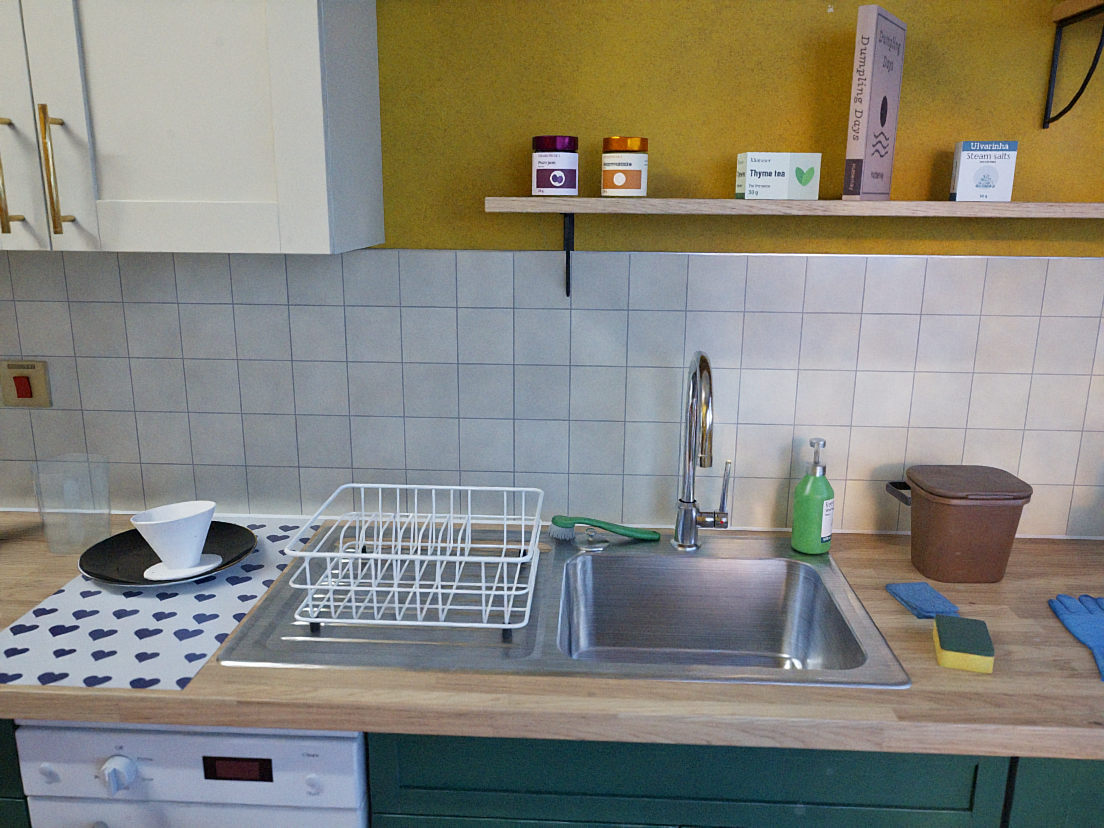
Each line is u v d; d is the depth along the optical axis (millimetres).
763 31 1435
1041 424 1560
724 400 1577
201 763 1129
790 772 1117
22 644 1198
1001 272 1500
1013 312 1515
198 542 1369
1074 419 1555
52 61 1192
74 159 1223
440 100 1486
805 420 1579
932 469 1464
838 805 1120
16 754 1159
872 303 1523
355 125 1346
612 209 1320
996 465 1582
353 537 1582
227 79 1195
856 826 1123
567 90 1472
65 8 1175
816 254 1507
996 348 1531
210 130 1212
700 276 1526
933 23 1420
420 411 1610
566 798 1134
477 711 1064
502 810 1143
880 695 1096
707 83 1458
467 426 1613
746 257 1515
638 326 1553
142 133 1217
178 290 1578
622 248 1530
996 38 1420
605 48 1453
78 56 1190
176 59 1191
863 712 1059
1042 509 1597
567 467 1622
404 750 1137
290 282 1564
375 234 1480
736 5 1428
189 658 1166
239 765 1126
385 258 1546
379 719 1073
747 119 1469
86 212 1240
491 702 1073
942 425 1569
